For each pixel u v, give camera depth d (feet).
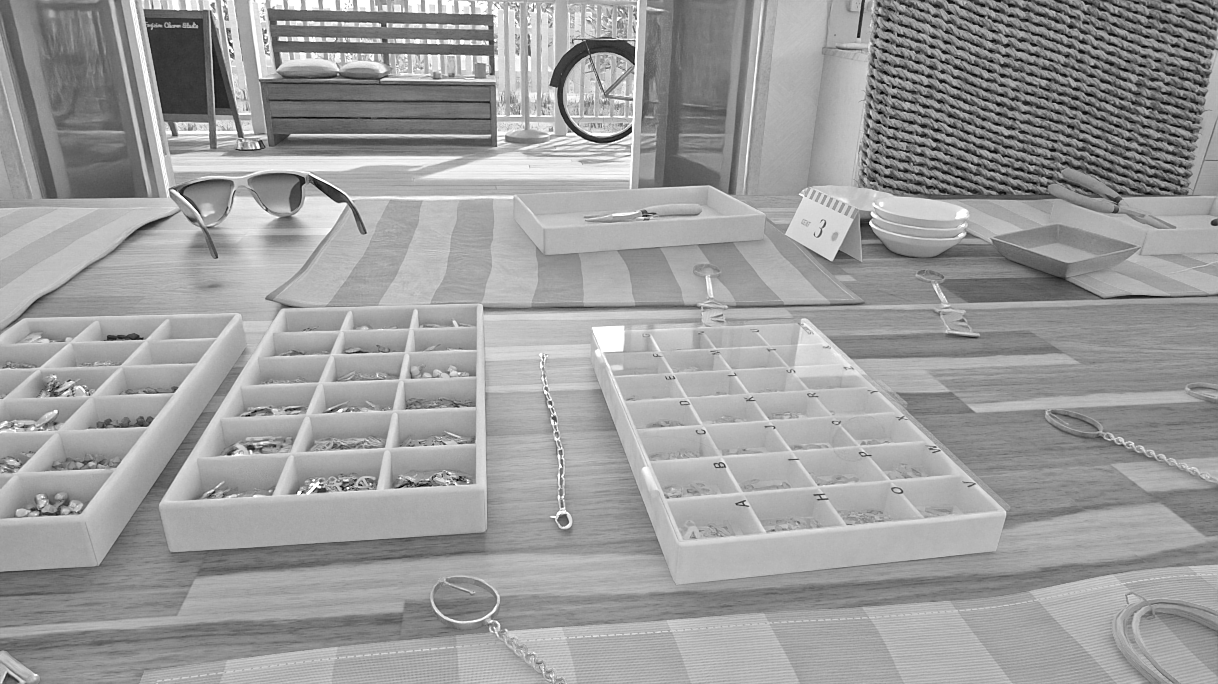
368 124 16.958
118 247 2.179
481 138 18.527
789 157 11.093
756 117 10.781
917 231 2.233
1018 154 3.247
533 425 1.343
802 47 10.497
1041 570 1.032
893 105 3.062
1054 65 3.175
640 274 2.083
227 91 17.047
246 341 1.625
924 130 3.128
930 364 1.622
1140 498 1.192
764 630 0.911
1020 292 2.058
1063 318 1.891
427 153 16.627
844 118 10.021
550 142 18.291
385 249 2.216
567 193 2.575
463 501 1.044
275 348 1.505
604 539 1.066
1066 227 2.380
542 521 1.099
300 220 2.485
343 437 1.231
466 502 1.045
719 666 0.860
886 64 3.026
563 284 1.988
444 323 1.654
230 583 0.964
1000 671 0.863
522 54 18.486
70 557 0.970
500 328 1.729
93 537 0.970
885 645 0.894
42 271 1.959
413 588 0.967
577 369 1.550
